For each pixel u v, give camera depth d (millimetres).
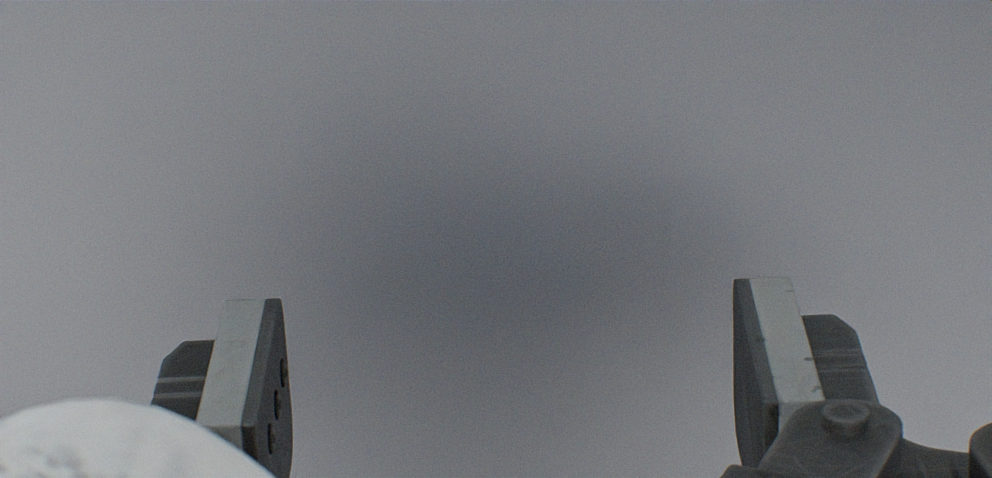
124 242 390
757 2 387
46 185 389
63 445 118
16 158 388
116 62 387
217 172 389
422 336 391
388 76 388
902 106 389
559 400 393
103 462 116
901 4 388
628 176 390
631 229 390
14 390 392
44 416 121
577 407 393
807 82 388
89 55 387
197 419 271
